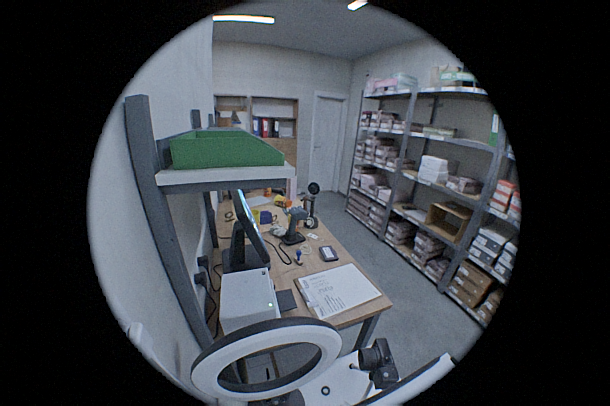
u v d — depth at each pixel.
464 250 1.548
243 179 0.320
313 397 0.503
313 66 3.135
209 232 0.950
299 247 1.020
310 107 3.437
